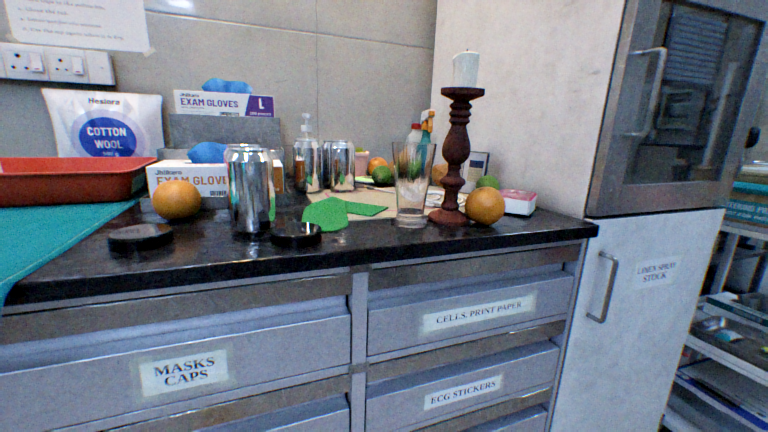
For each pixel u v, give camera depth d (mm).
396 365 540
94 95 878
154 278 361
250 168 449
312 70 1083
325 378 501
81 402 386
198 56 965
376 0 1099
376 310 500
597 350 733
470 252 538
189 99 803
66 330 362
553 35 677
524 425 707
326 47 1081
